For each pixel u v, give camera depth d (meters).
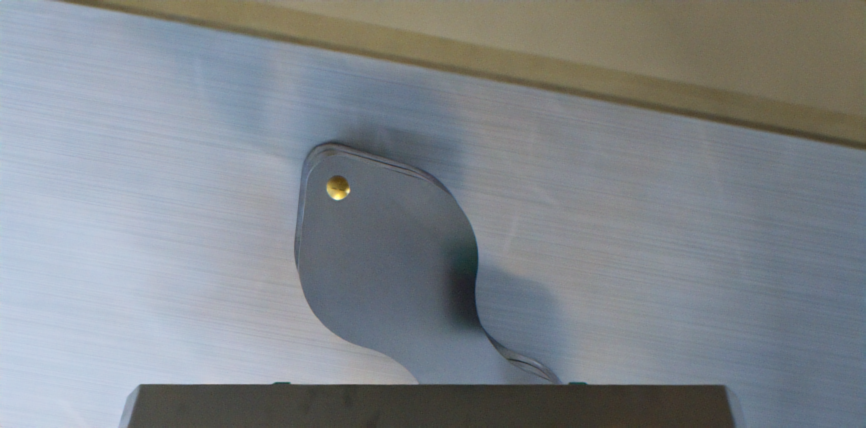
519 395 0.199
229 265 0.286
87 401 0.292
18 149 0.280
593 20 0.077
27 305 0.288
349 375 0.292
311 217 0.274
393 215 0.274
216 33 0.276
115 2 0.078
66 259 0.286
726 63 0.078
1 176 0.281
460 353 0.281
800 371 0.294
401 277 0.277
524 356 0.291
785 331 0.292
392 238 0.275
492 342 0.290
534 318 0.290
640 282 0.289
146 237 0.285
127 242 0.285
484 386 0.201
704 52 0.078
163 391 0.204
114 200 0.283
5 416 0.293
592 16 0.077
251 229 0.285
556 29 0.077
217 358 0.291
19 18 0.274
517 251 0.287
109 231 0.284
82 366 0.291
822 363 0.294
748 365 0.293
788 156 0.283
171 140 0.280
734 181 0.284
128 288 0.287
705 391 0.197
